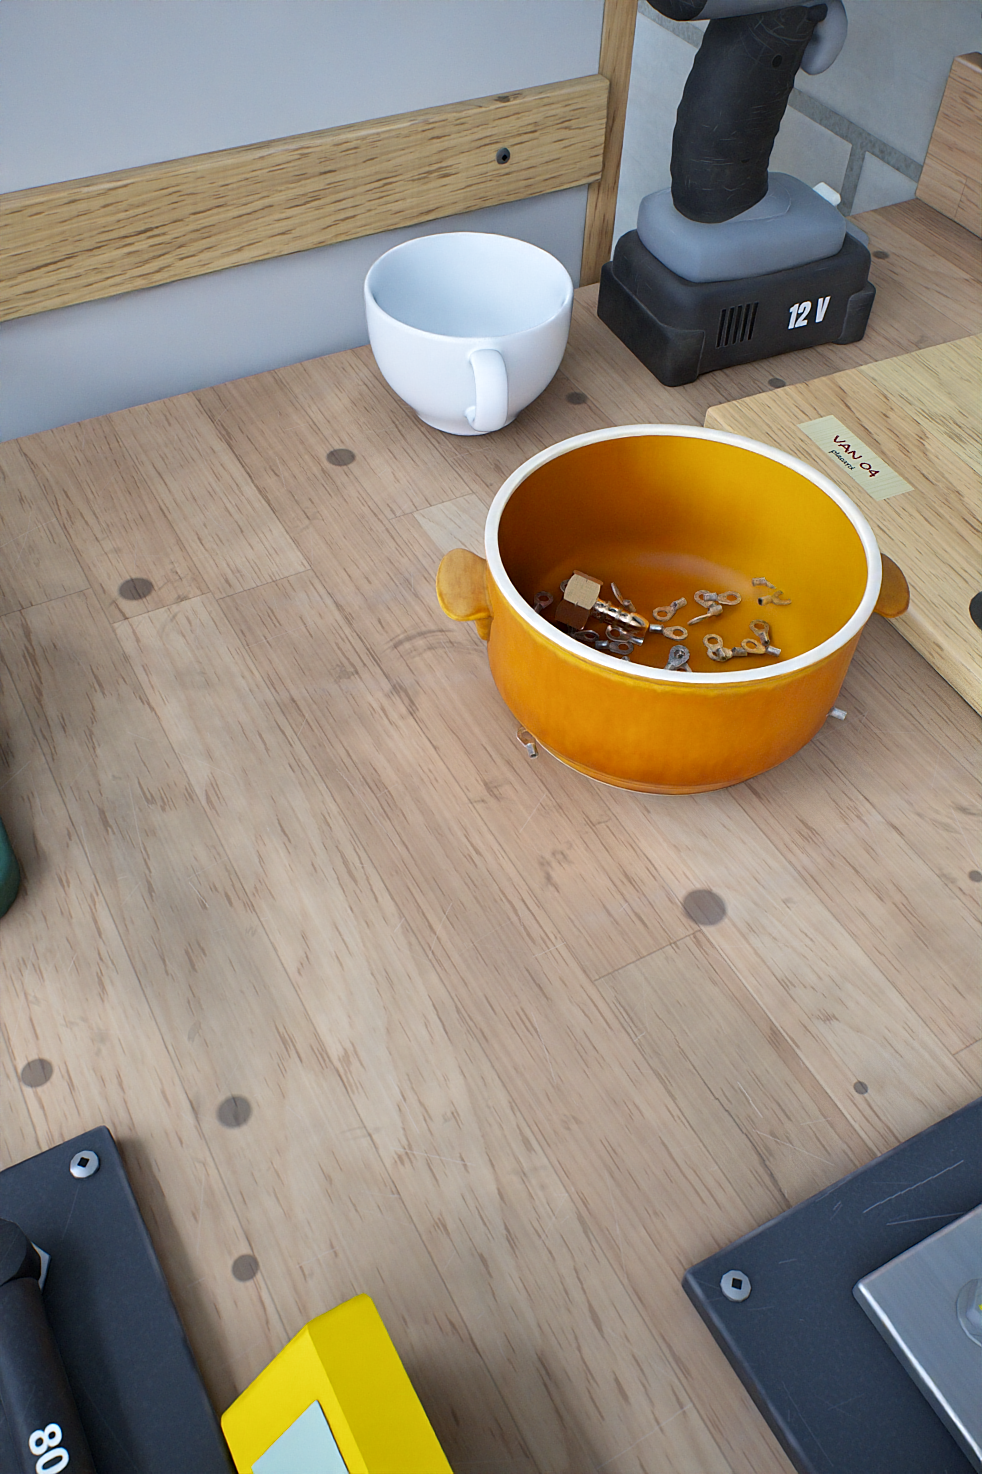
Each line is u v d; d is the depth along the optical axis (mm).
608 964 407
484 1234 350
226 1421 289
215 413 598
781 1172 364
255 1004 395
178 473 568
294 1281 340
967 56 701
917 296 686
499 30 586
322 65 557
